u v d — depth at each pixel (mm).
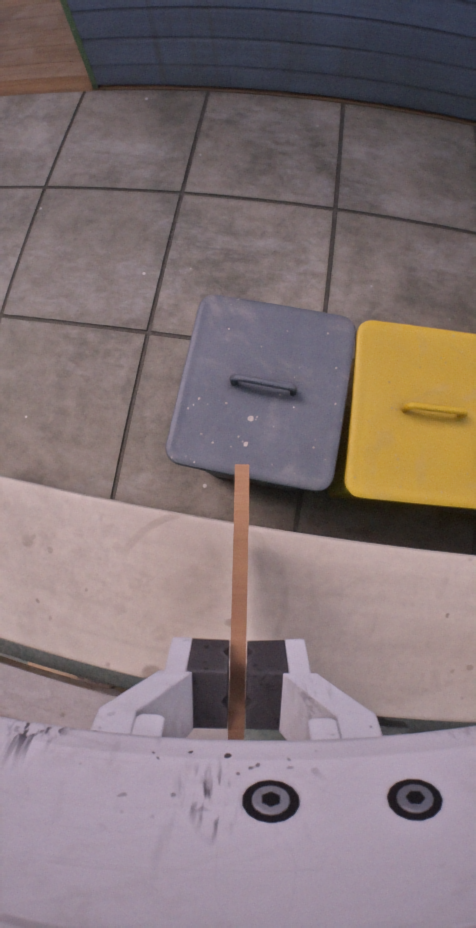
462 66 1268
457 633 207
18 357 1420
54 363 1404
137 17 1331
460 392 814
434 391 819
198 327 886
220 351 872
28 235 1530
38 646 224
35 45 1789
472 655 203
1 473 1339
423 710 199
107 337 1407
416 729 380
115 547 232
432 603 211
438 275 1359
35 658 428
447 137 1479
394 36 1235
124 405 1353
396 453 801
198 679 106
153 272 1443
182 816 57
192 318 1396
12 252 1516
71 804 58
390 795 58
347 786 61
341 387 836
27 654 429
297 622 216
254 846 52
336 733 82
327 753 69
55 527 237
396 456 799
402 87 1423
